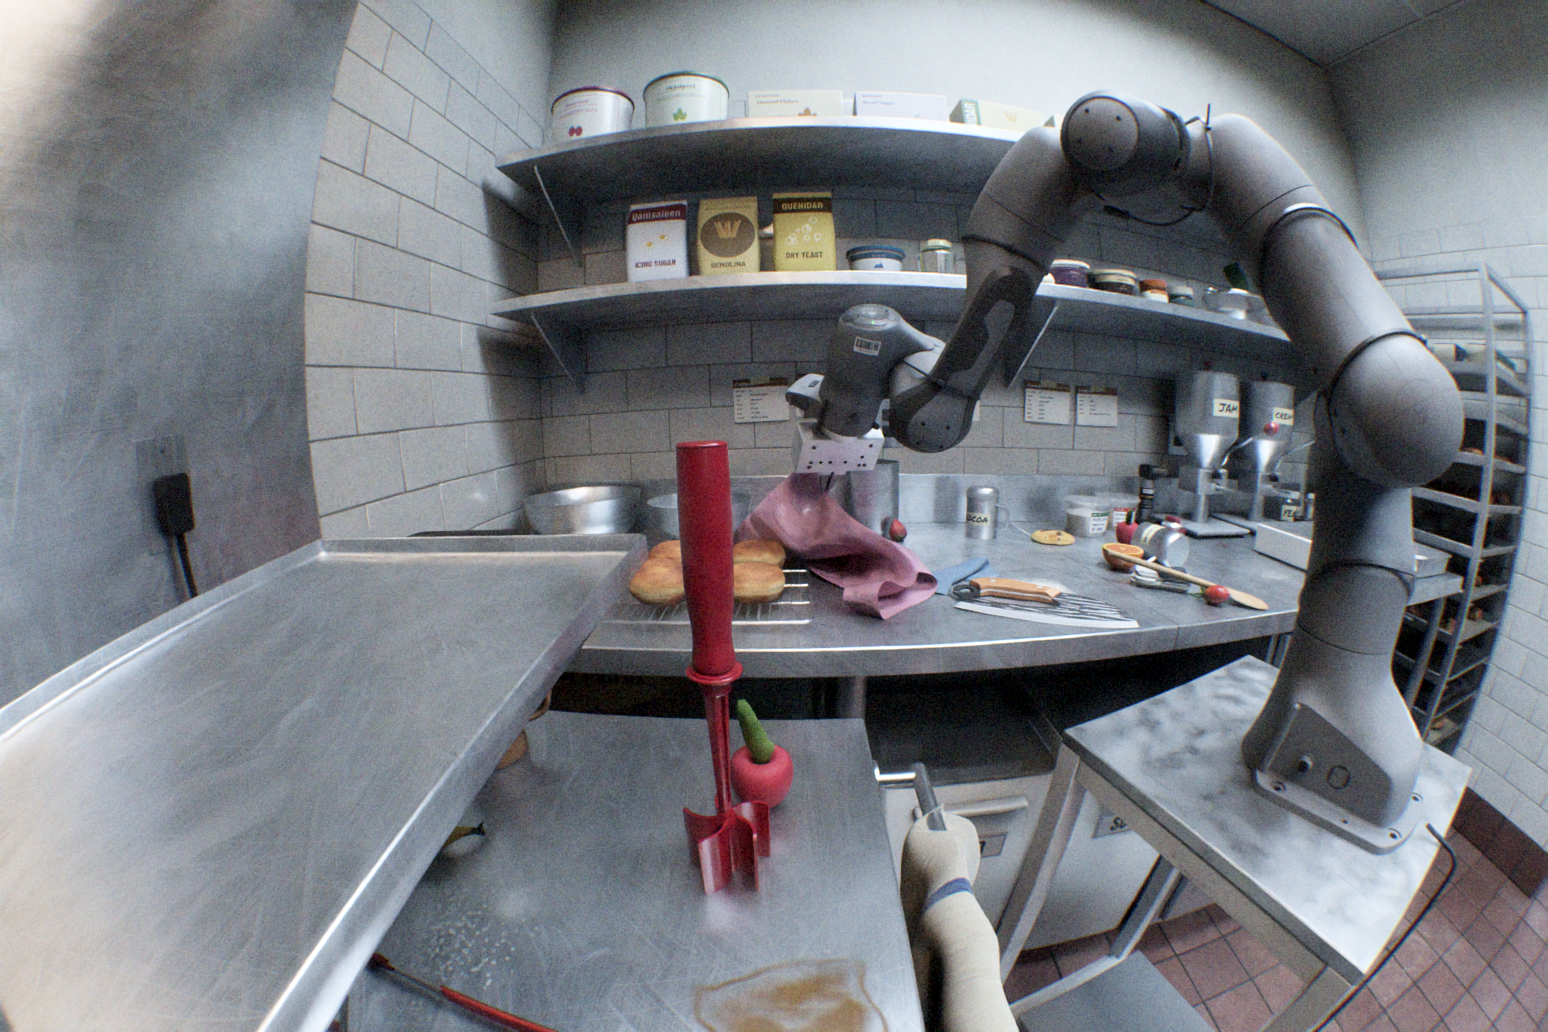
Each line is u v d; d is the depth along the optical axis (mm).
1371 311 199
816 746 494
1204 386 979
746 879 331
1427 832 162
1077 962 831
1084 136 321
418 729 164
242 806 106
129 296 234
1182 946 766
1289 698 307
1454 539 613
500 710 157
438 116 681
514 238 1057
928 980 306
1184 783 348
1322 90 803
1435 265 504
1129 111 283
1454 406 142
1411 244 747
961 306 1052
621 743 501
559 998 223
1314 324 249
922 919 313
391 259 662
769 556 835
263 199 375
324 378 561
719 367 1238
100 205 163
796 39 1016
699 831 330
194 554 355
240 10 203
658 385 1254
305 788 123
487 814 382
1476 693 593
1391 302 192
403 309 718
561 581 312
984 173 972
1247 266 304
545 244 1179
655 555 851
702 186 1105
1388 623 232
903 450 1262
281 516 489
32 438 151
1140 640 602
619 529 1095
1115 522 1124
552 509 1017
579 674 933
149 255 244
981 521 1091
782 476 1263
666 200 1145
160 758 111
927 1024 298
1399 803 186
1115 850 752
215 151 278
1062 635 609
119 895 52
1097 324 1096
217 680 172
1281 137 916
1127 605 682
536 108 1034
